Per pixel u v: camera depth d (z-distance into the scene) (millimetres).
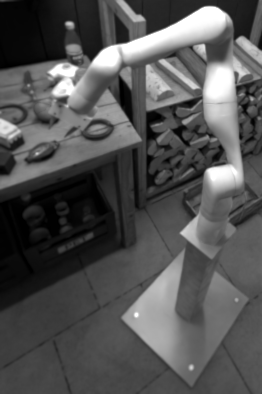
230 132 843
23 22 1263
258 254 1917
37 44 1349
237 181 867
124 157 1258
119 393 1340
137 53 824
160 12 1613
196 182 2177
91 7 1388
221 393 1418
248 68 1890
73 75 1258
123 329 1499
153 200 2005
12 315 1438
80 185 1795
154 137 1670
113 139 1189
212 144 1989
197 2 1713
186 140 1883
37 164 1045
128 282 1644
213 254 1029
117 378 1372
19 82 1279
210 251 1034
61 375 1337
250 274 1821
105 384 1349
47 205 1731
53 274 1590
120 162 1262
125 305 1569
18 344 1374
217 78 833
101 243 1748
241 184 874
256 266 1862
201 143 1891
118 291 1605
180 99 1553
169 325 1543
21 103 1208
